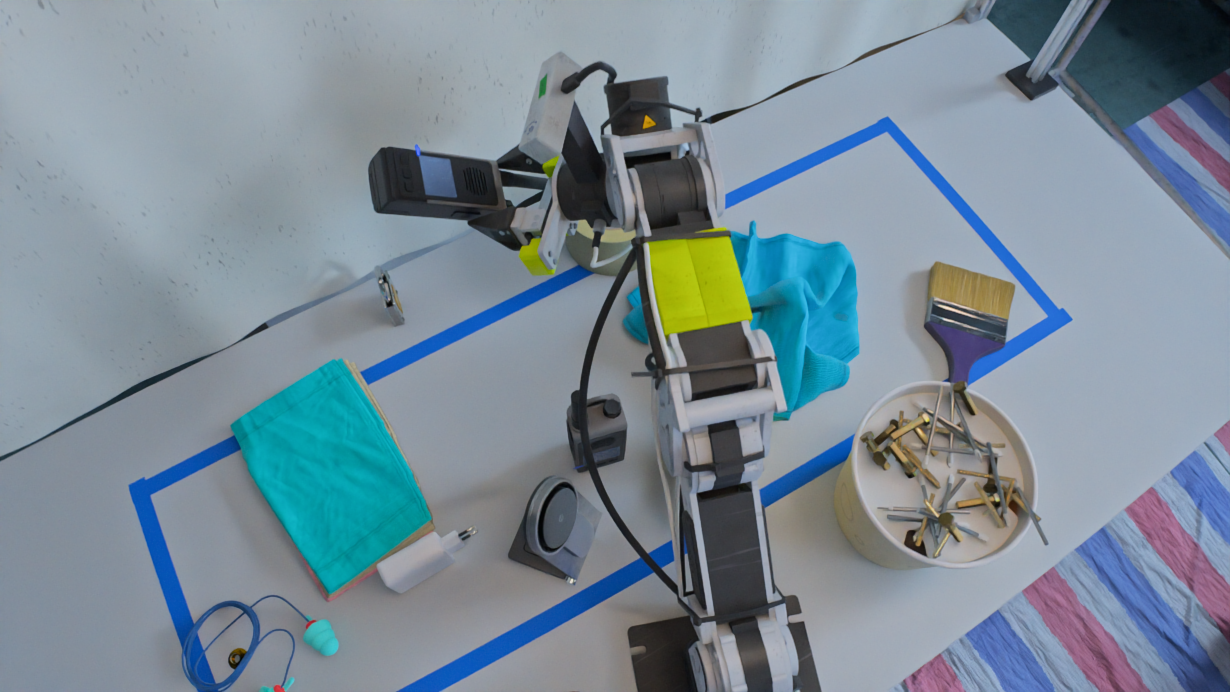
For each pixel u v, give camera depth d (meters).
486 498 0.819
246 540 0.791
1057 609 1.522
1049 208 1.008
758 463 0.574
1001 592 0.784
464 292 0.929
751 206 0.994
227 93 0.622
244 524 0.798
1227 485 1.644
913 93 1.092
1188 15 2.363
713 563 0.605
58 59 0.519
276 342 0.894
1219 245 1.609
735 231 0.968
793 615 0.772
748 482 0.611
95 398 0.839
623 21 0.807
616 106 0.639
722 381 0.535
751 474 0.580
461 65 0.742
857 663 0.752
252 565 0.780
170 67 0.575
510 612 0.768
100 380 0.823
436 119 0.783
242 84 0.624
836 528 0.812
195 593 0.765
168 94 0.594
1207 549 1.577
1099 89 2.182
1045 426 0.868
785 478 0.836
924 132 1.059
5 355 0.710
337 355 0.888
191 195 0.694
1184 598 1.530
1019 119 1.077
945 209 1.001
